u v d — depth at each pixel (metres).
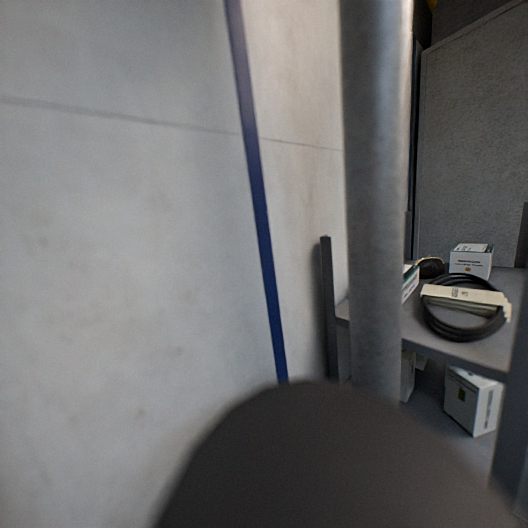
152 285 0.325
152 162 0.309
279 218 0.488
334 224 0.643
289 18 0.449
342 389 0.185
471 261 0.710
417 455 0.131
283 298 0.525
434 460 0.128
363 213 0.351
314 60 0.512
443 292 0.590
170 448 0.371
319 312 0.637
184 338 0.367
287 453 0.142
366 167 0.331
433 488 0.116
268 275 0.481
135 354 0.319
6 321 0.232
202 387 0.400
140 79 0.289
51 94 0.237
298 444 0.146
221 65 0.362
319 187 0.575
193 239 0.360
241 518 0.114
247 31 0.388
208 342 0.399
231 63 0.373
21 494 0.253
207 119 0.355
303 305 0.581
